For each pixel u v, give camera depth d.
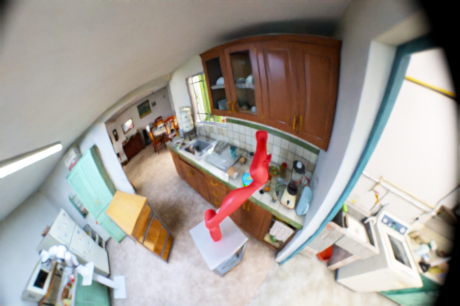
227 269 1.181
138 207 1.141
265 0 0.150
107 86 0.565
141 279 1.134
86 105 0.436
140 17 0.164
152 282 1.135
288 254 0.854
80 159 0.762
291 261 0.984
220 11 0.305
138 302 0.761
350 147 0.157
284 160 1.173
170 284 1.154
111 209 1.167
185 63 1.573
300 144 0.899
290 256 0.785
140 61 0.651
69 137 0.450
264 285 0.915
